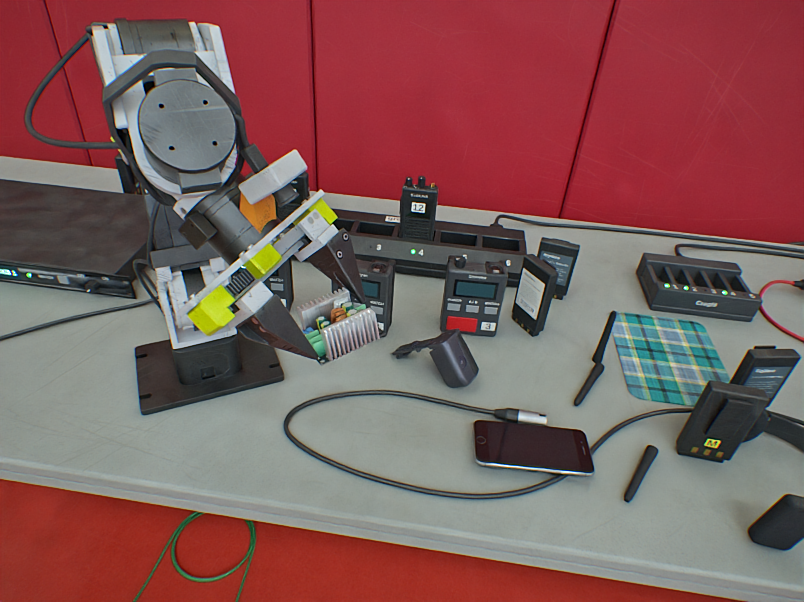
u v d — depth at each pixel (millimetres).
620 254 1061
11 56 1322
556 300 926
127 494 627
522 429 671
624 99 1184
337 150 1344
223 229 408
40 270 858
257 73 1263
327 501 600
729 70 1124
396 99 1252
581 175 1294
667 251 1080
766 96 1142
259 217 408
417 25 1157
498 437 660
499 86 1205
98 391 710
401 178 1363
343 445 661
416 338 828
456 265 778
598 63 1169
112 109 357
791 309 942
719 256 1075
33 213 981
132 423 671
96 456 631
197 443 652
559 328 866
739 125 1182
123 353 769
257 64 1251
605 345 785
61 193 1048
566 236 1107
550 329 863
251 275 438
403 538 600
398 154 1328
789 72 1111
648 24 1097
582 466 632
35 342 777
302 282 930
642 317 897
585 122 1229
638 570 569
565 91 1192
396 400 725
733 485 644
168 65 339
